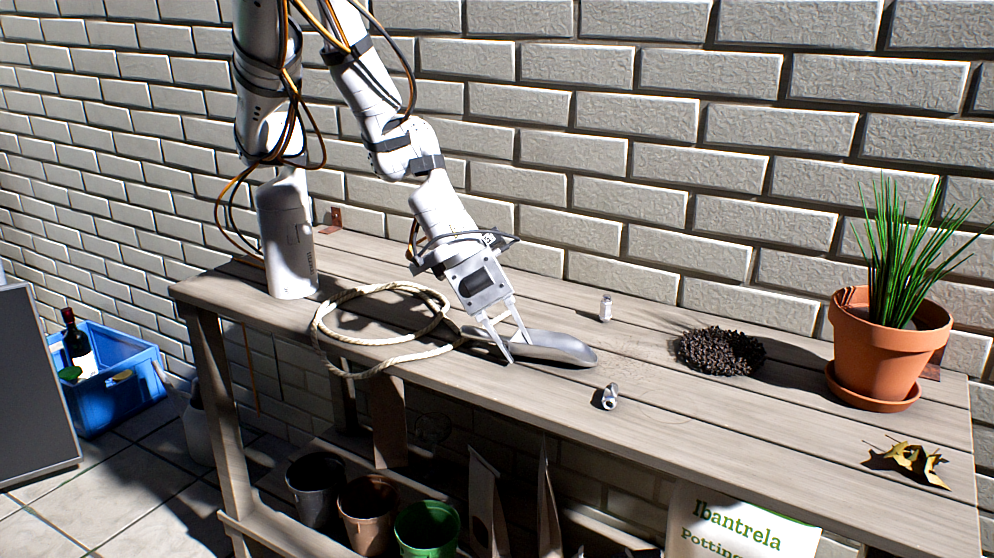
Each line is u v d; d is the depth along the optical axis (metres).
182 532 1.723
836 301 0.913
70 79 1.963
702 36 1.024
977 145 0.894
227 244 1.848
